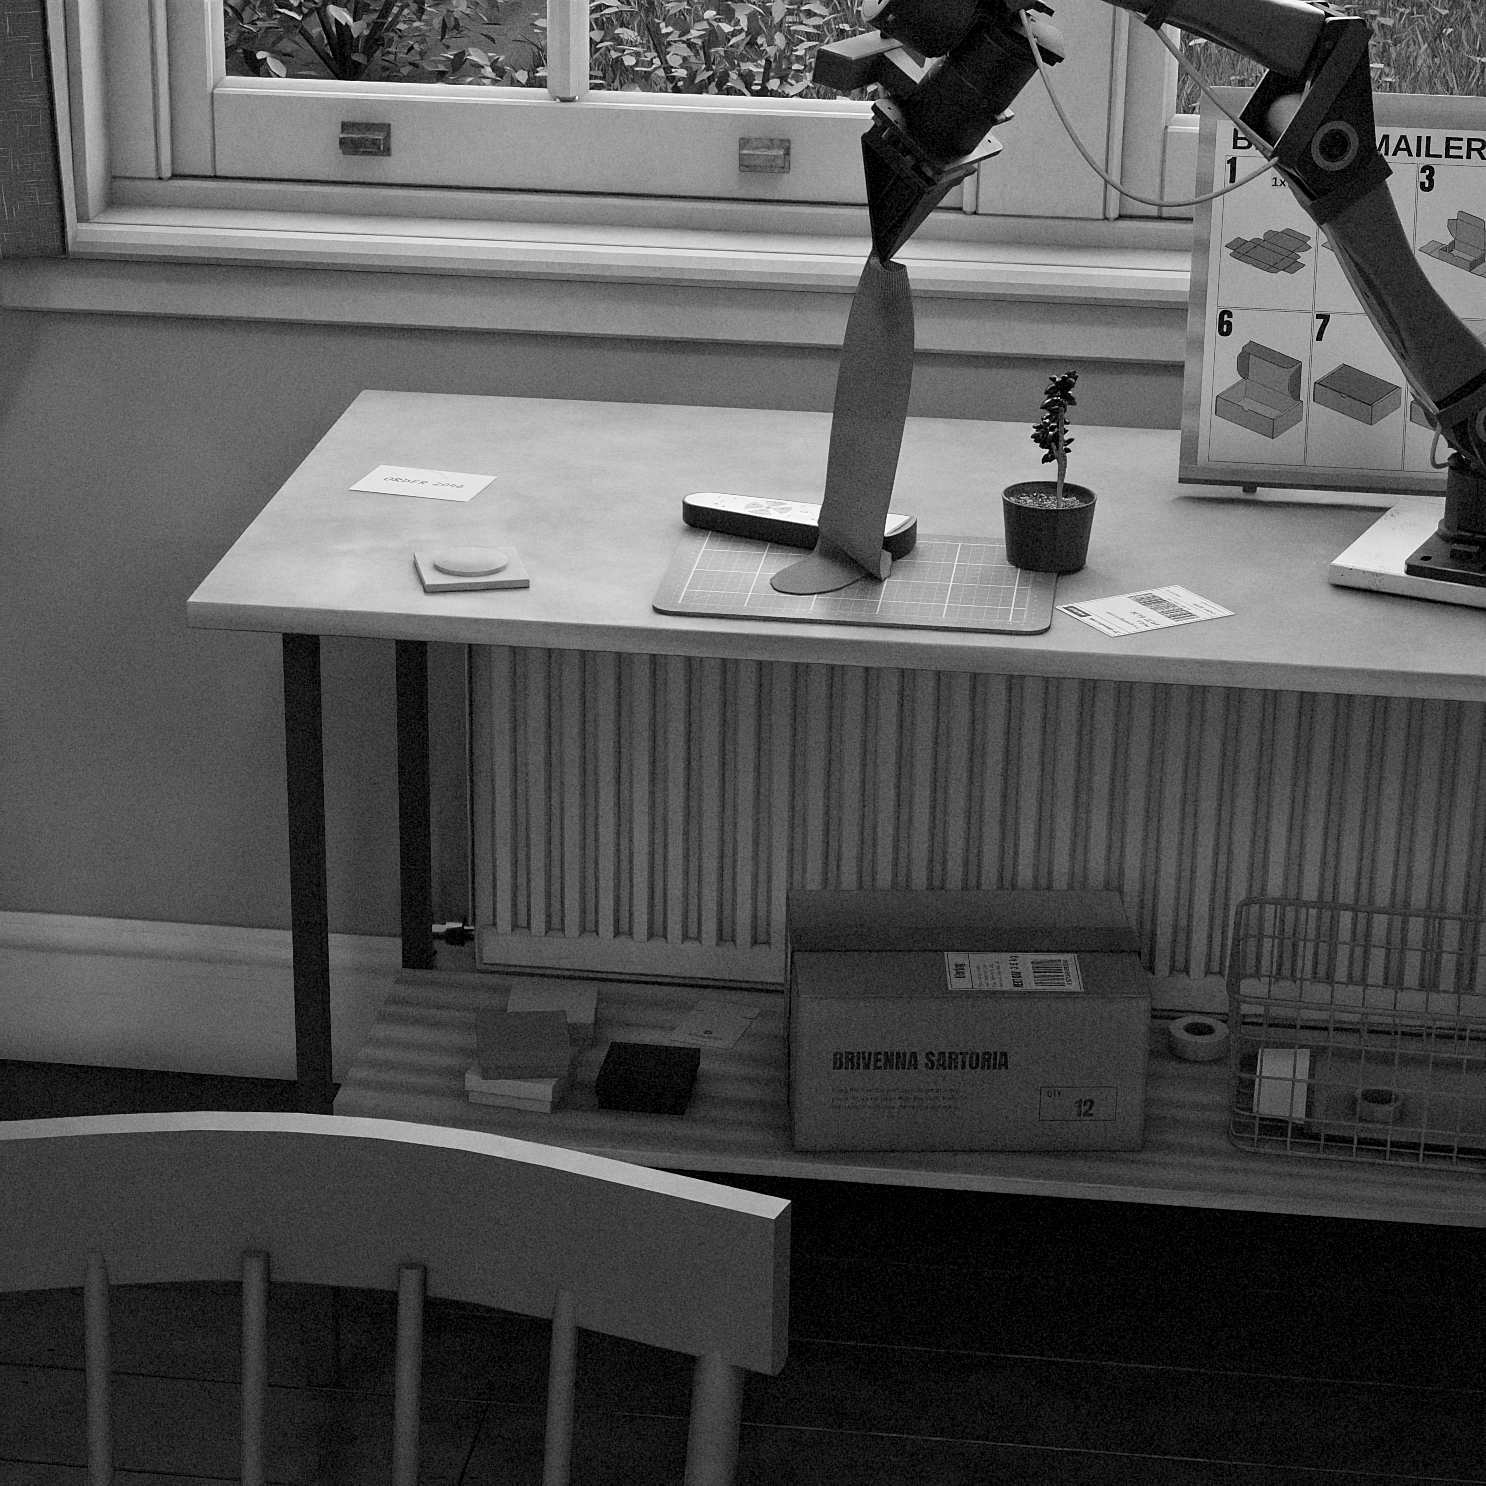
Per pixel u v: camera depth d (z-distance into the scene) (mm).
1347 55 2597
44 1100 3600
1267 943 3378
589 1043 3238
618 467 3051
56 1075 3652
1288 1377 3145
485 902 3473
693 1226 1542
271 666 3508
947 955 3081
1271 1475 2998
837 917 3157
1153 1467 3007
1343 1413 3089
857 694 3339
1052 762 3347
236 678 3517
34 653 3535
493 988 3358
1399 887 3349
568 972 3489
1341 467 2986
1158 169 3315
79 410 3437
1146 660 2633
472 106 3375
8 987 3653
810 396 3341
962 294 3249
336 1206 1601
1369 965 3373
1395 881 3344
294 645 2855
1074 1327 3218
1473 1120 3095
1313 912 3361
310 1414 3063
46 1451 3003
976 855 3391
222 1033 3641
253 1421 1617
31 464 3463
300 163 3416
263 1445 1622
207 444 3433
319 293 3348
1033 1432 3054
